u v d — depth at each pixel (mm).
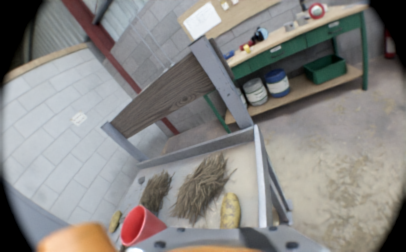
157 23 1524
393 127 615
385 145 608
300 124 1262
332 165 814
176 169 536
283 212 648
